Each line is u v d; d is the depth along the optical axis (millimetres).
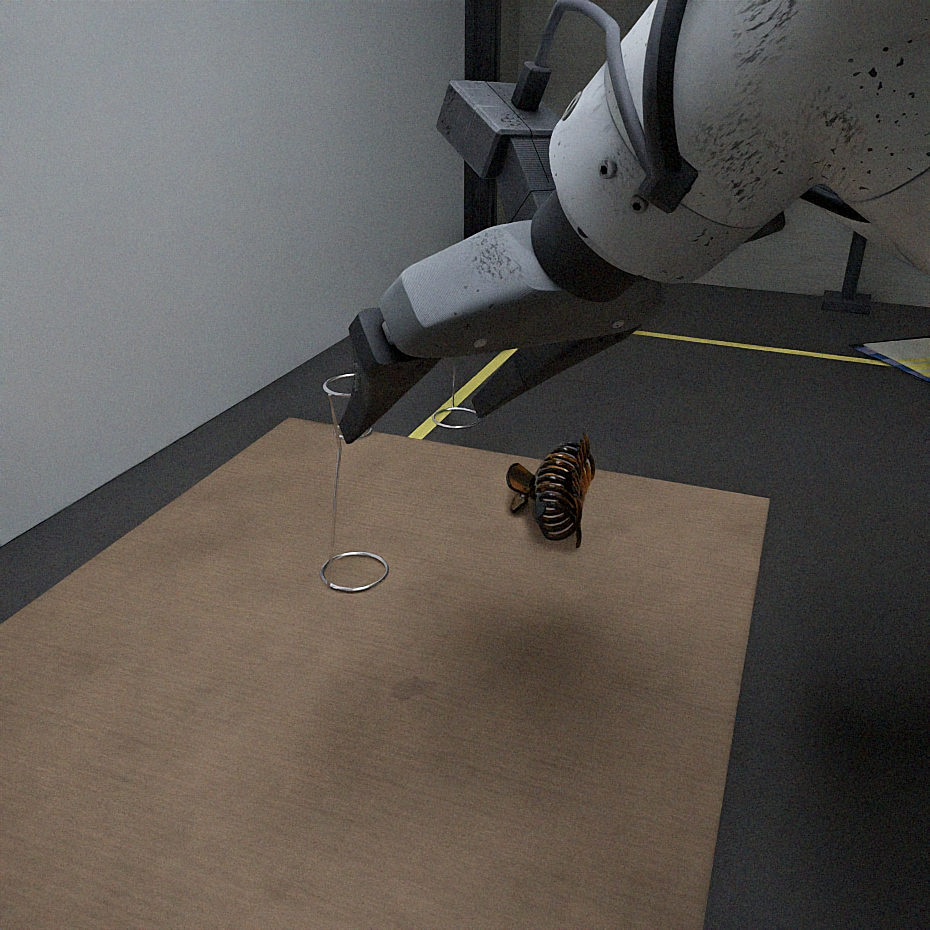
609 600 589
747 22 243
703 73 257
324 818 429
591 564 627
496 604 584
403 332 355
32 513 674
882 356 1016
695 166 275
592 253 334
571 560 632
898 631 568
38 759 462
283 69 868
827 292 1218
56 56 622
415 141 1159
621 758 464
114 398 733
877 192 267
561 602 587
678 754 467
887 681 526
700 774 455
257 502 705
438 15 1156
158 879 399
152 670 524
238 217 843
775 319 1149
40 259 640
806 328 1117
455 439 821
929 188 256
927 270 320
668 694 508
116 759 462
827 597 601
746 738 484
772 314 1168
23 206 619
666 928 378
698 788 446
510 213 379
